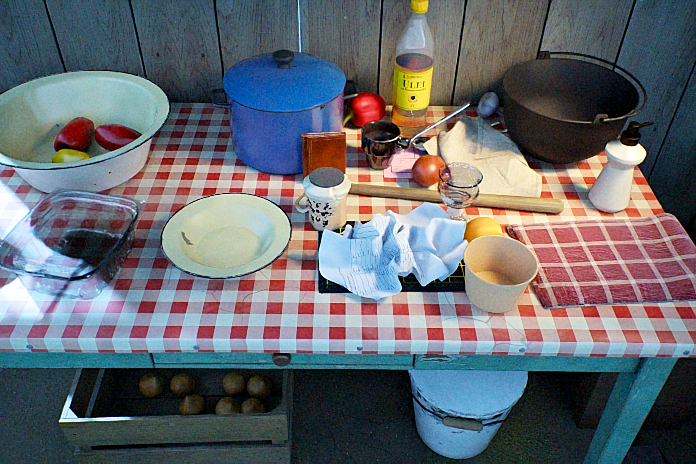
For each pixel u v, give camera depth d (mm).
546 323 1018
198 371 1843
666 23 1402
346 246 1063
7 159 1144
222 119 1457
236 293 1056
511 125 1299
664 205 1726
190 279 1078
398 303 1044
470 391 1496
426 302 1047
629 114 1197
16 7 1376
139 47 1440
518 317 1026
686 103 1528
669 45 1434
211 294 1053
